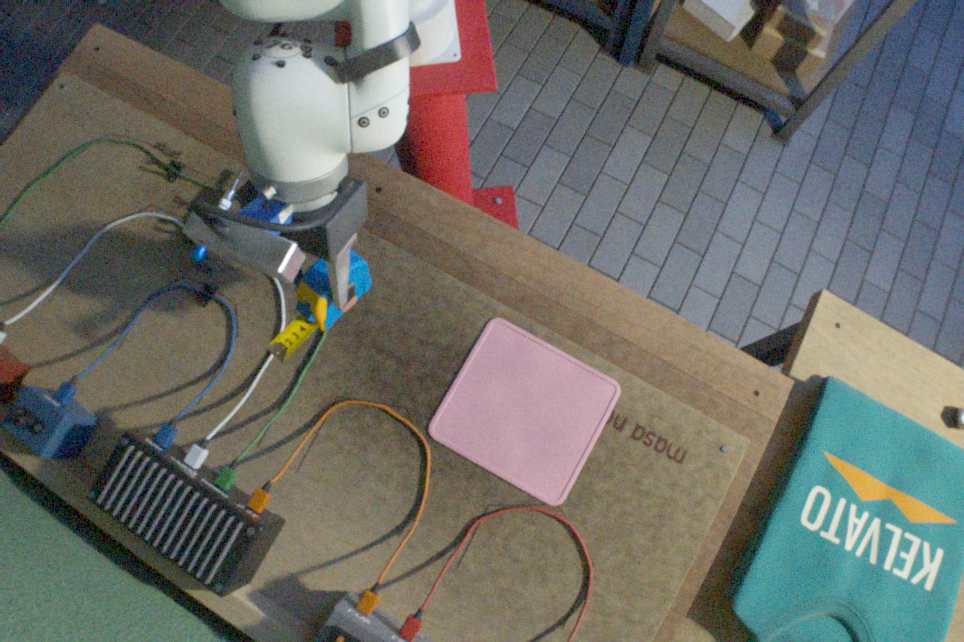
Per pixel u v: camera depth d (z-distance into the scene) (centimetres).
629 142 171.8
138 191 72.1
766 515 65.2
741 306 160.2
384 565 61.8
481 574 61.6
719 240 164.6
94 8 186.8
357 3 31.9
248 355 67.1
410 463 64.3
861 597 61.9
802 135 172.6
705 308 160.0
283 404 65.8
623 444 64.6
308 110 34.7
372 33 33.1
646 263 163.1
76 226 71.1
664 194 167.8
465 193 115.8
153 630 51.0
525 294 69.8
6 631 39.9
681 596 61.9
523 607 60.8
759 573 62.6
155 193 72.0
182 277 69.3
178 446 64.2
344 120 36.0
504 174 169.4
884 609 61.6
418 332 67.6
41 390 61.1
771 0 161.1
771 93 159.9
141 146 73.2
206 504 56.1
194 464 59.7
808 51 151.0
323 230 42.4
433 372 66.6
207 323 68.0
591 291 69.8
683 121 173.5
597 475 63.9
